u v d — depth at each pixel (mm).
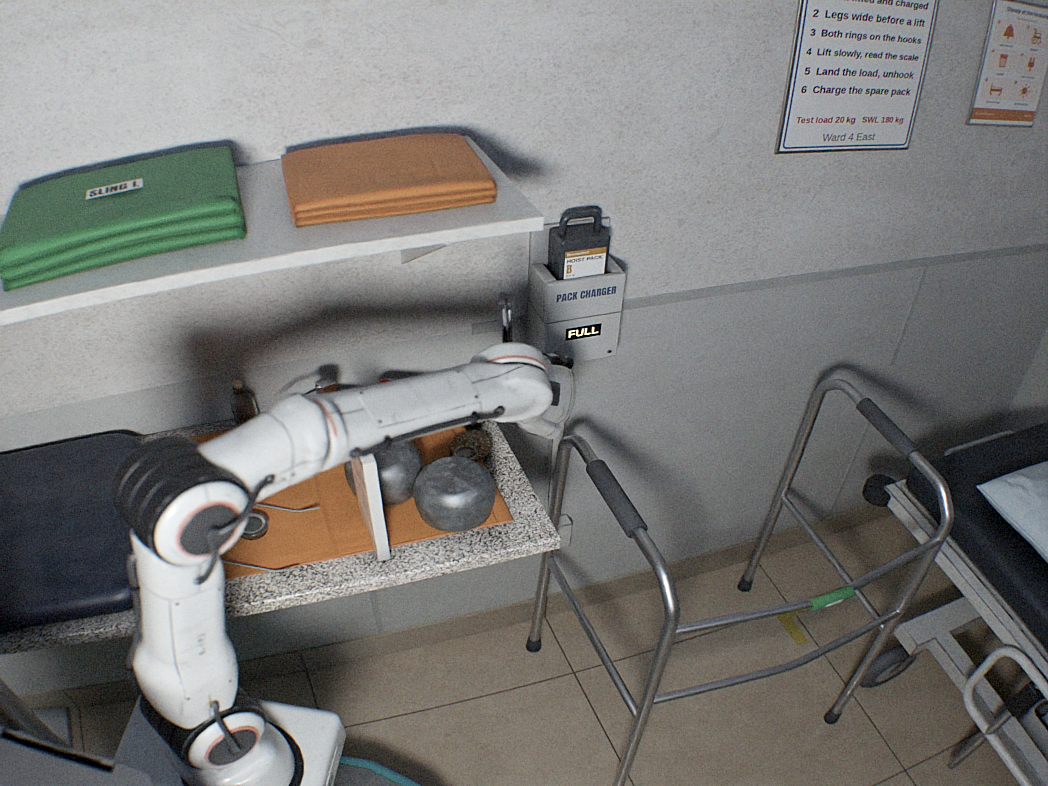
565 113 1200
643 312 1525
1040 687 1295
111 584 1026
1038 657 1364
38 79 888
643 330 1555
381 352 1392
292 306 1273
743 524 2145
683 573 2195
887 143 1422
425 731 1832
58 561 1044
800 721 1857
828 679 1954
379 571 1130
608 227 1354
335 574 1122
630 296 1489
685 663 2004
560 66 1143
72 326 1151
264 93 1027
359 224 939
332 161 1015
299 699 1880
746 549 2226
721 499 2026
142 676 762
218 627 771
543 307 1346
